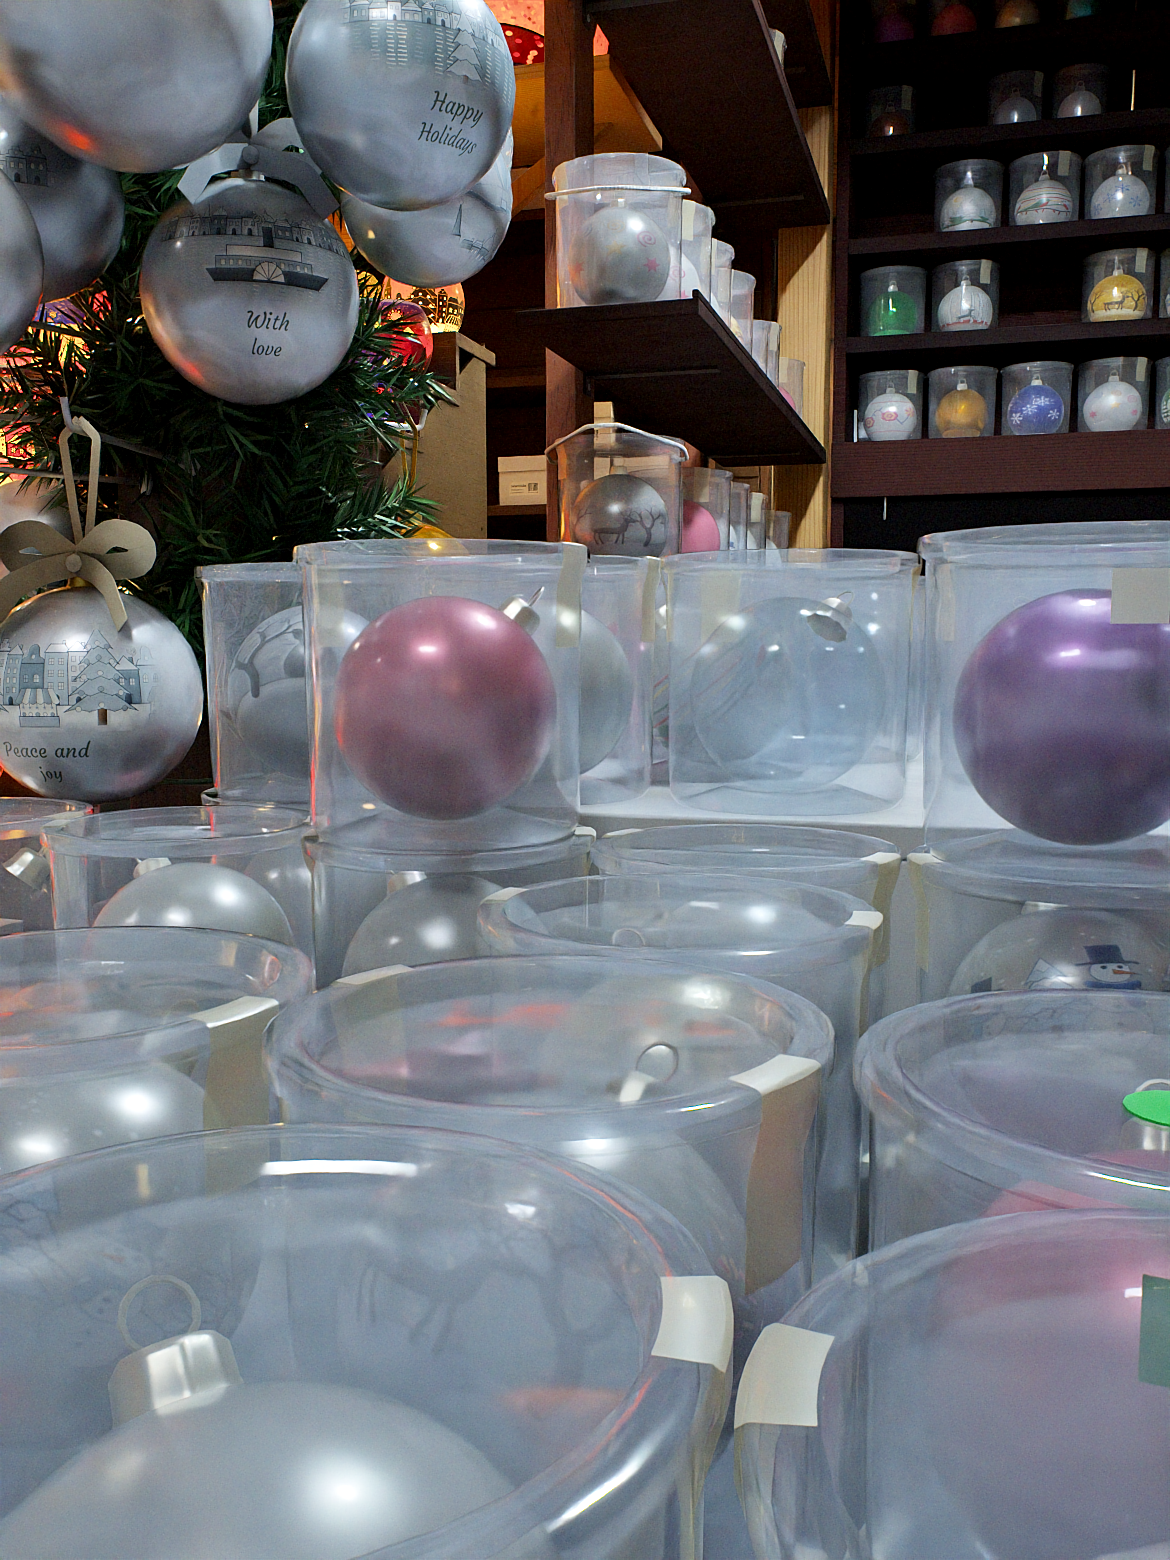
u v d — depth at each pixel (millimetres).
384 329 729
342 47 533
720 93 1328
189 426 674
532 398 2970
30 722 557
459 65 540
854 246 1805
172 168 538
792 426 1467
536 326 992
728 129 1422
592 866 455
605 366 1139
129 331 661
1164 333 1710
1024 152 1795
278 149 607
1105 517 1760
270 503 695
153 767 588
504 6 1572
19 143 551
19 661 558
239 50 503
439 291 1696
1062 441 1754
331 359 613
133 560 588
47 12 469
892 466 1818
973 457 1787
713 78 1292
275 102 654
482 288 3086
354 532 700
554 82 1126
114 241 597
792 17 1488
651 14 1159
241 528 704
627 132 1745
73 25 471
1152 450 1725
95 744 564
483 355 1764
